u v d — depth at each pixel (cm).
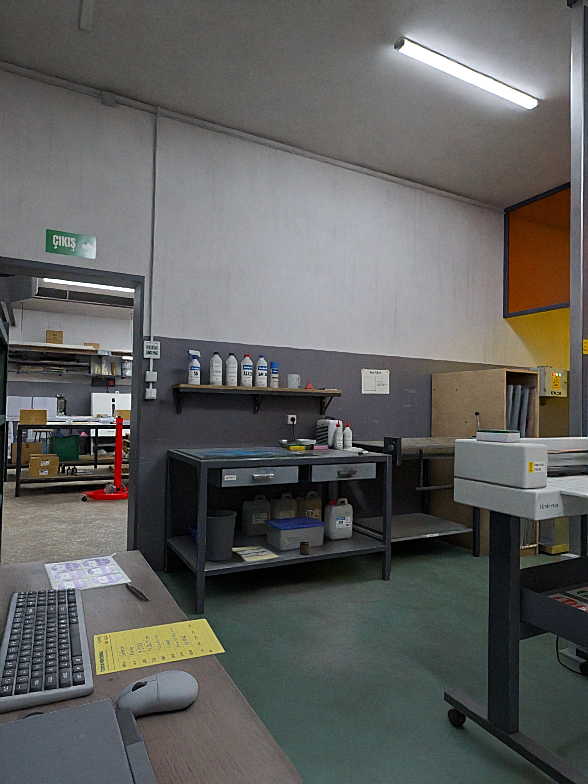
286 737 178.0
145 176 353.0
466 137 389.0
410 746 174.6
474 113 357.5
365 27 279.1
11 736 54.5
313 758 167.6
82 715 58.5
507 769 164.3
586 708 199.2
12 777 48.6
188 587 323.1
